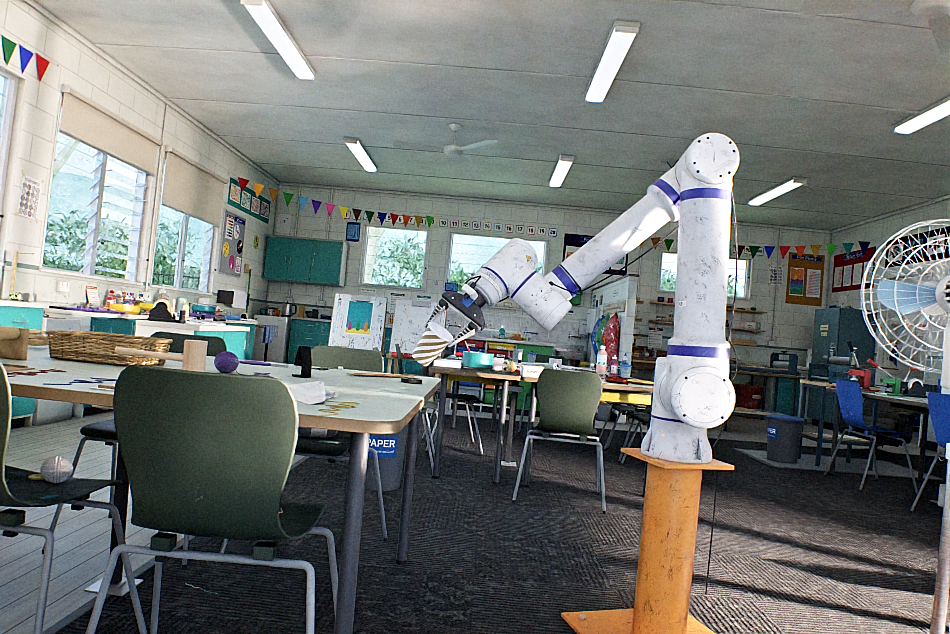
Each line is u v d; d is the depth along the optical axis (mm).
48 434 3760
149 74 5493
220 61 5092
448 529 2723
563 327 9462
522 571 2304
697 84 4731
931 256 7119
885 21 3552
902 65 4053
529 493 3488
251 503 1137
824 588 2353
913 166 6058
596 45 4268
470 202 9538
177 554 1202
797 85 4554
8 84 4187
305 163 8313
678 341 1614
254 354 8931
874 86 4417
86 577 1878
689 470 1743
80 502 1440
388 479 3257
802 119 5193
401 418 1249
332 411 1256
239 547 2272
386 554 2353
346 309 7295
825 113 5011
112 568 1187
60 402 4193
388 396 1613
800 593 2286
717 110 5202
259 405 1100
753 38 3941
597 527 2945
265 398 1098
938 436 3587
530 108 5588
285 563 1212
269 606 1829
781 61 4209
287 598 1895
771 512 3493
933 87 4312
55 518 2041
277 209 9594
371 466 3235
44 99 4464
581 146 6547
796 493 4049
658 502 1762
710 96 4930
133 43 4843
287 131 6925
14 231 4306
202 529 1156
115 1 4161
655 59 4388
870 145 5620
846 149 5798
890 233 7944
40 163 4497
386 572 2178
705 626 1922
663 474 1759
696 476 1754
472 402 4549
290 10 4138
